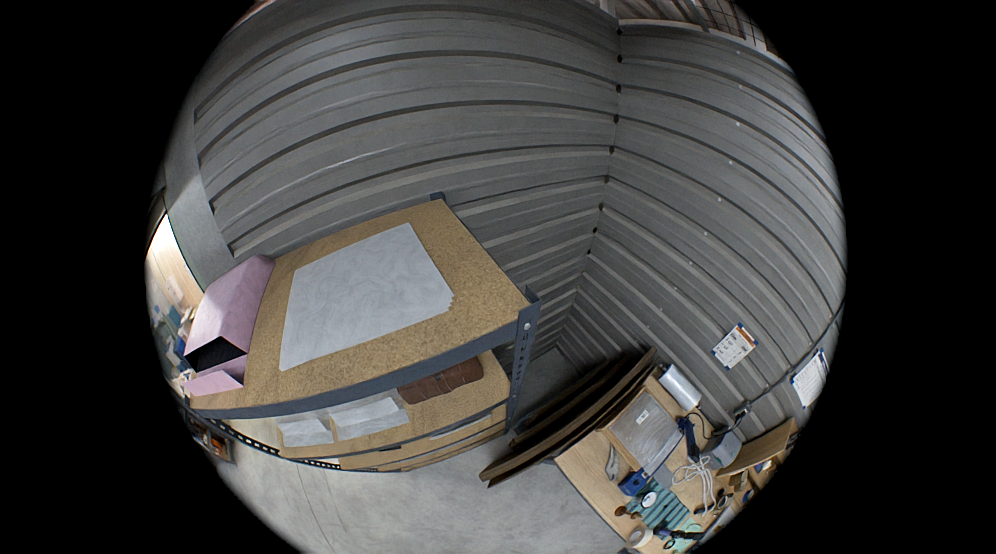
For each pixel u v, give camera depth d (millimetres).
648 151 686
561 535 579
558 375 1754
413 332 263
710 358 608
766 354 301
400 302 288
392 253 377
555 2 346
